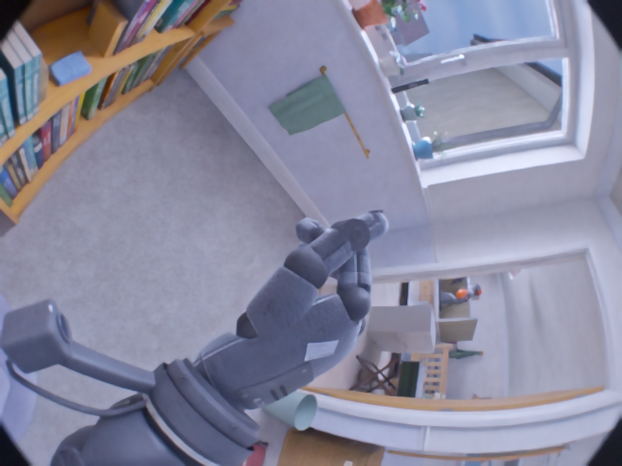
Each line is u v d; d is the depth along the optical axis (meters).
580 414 0.358
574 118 0.678
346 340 0.108
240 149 1.328
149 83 0.762
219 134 1.198
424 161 1.357
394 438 0.859
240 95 1.121
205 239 1.064
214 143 1.165
